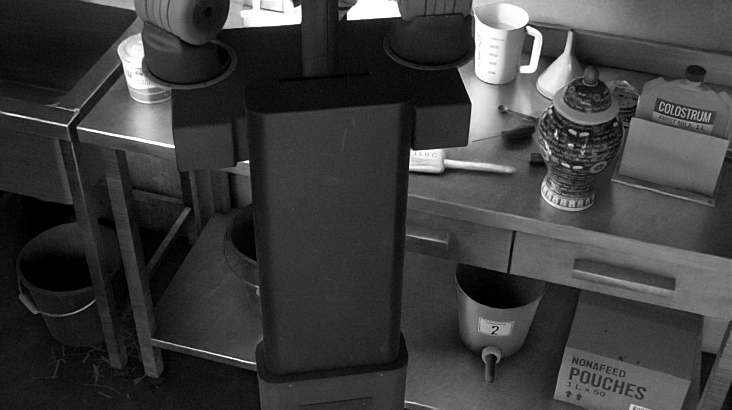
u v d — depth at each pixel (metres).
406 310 2.730
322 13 1.335
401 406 1.751
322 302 1.554
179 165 1.436
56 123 2.177
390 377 1.679
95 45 2.655
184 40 1.430
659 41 2.319
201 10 1.413
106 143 2.170
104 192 3.124
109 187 2.310
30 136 2.308
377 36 1.584
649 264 1.982
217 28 1.460
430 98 1.457
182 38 1.423
